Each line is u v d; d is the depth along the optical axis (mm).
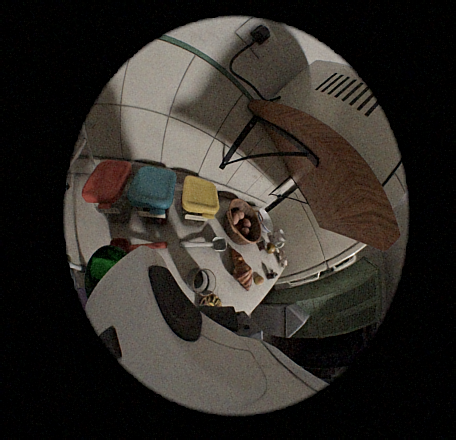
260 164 356
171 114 108
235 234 302
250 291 276
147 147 132
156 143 141
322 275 793
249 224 405
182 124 142
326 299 495
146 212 123
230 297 222
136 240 124
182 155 213
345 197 55
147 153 144
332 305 403
